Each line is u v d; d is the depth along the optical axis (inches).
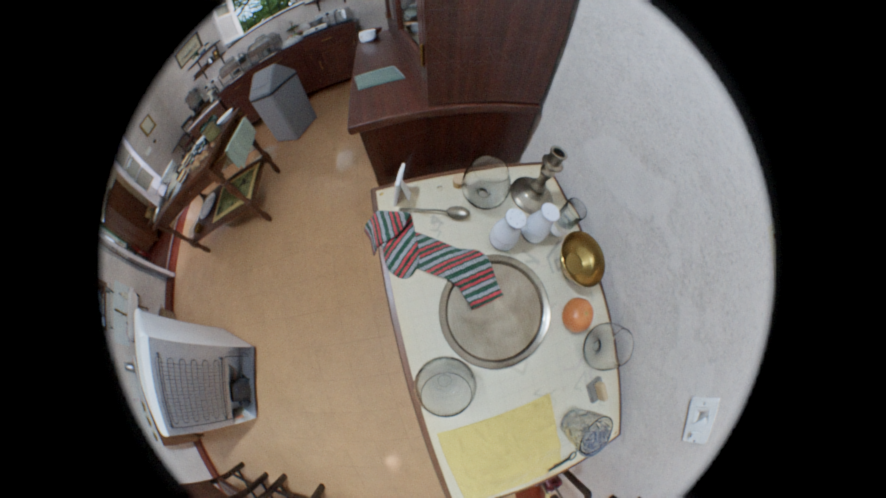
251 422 33.04
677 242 7.02
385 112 14.69
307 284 45.00
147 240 40.79
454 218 15.69
